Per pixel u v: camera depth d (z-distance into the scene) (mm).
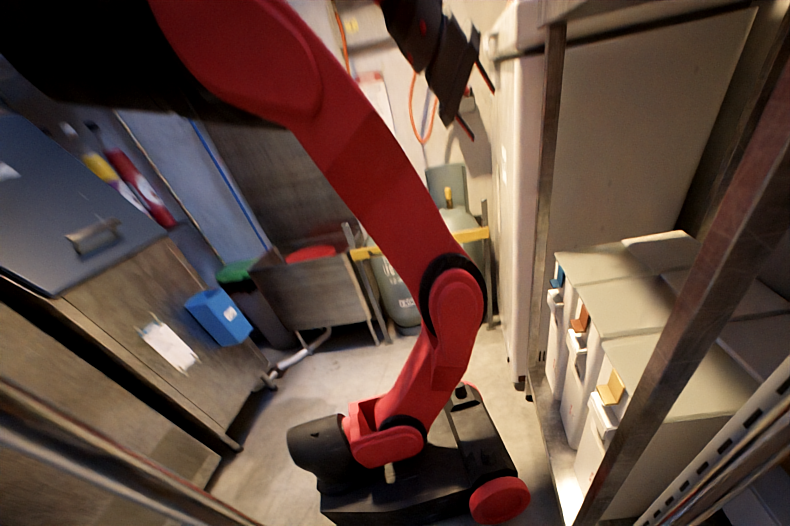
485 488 734
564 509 709
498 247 1264
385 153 349
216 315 1040
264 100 287
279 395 1448
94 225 803
